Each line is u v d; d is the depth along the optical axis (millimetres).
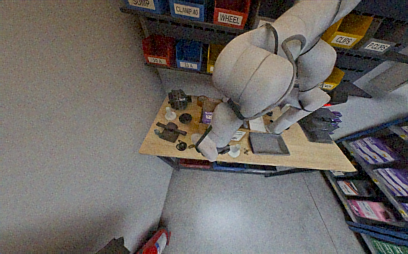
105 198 395
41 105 220
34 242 230
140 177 613
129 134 487
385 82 603
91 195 342
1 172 183
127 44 423
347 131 1201
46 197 241
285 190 1319
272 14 427
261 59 97
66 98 258
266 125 725
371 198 1257
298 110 508
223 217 1084
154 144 558
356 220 1116
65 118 260
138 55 492
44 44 216
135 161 551
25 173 209
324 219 1184
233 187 1266
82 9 271
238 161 568
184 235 971
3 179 186
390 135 1152
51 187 247
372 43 381
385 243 949
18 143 197
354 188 1172
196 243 950
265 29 119
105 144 373
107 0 329
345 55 542
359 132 1205
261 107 115
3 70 176
